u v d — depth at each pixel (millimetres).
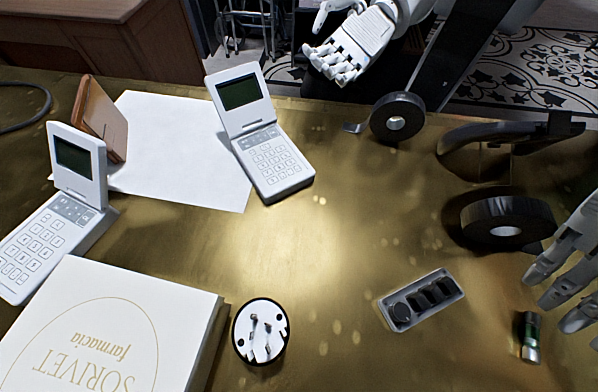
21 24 1043
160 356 174
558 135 270
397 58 1397
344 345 245
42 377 167
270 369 234
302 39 2175
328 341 247
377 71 1485
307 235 309
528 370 235
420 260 293
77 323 185
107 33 1017
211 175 360
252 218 322
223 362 237
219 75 330
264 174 334
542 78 2049
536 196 343
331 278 281
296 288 275
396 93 343
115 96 461
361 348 244
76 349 176
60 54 1504
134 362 172
